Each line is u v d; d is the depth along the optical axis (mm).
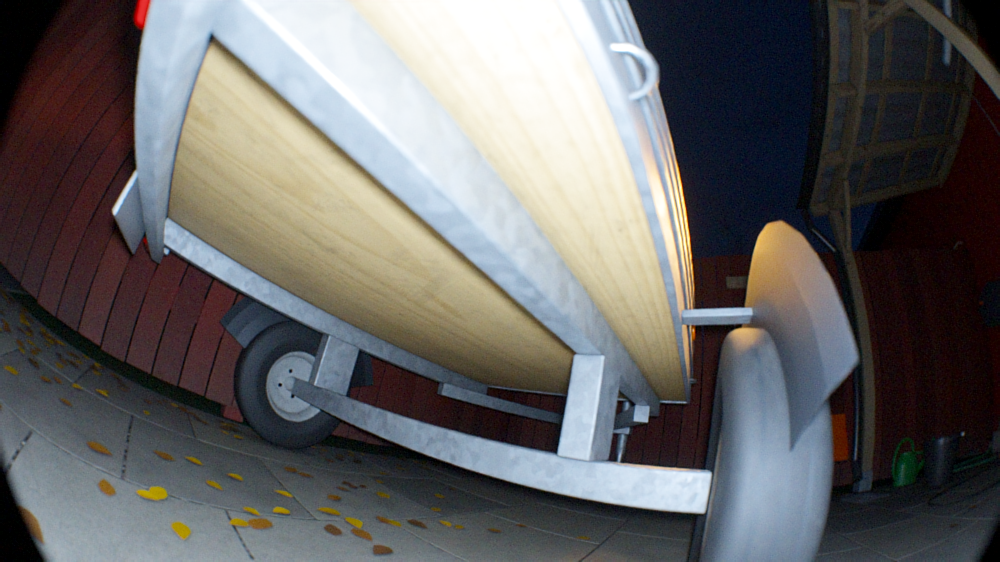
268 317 961
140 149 135
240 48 108
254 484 509
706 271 2288
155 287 696
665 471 395
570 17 136
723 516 201
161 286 718
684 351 584
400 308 698
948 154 818
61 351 270
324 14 122
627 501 400
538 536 772
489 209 258
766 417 222
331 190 335
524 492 1442
